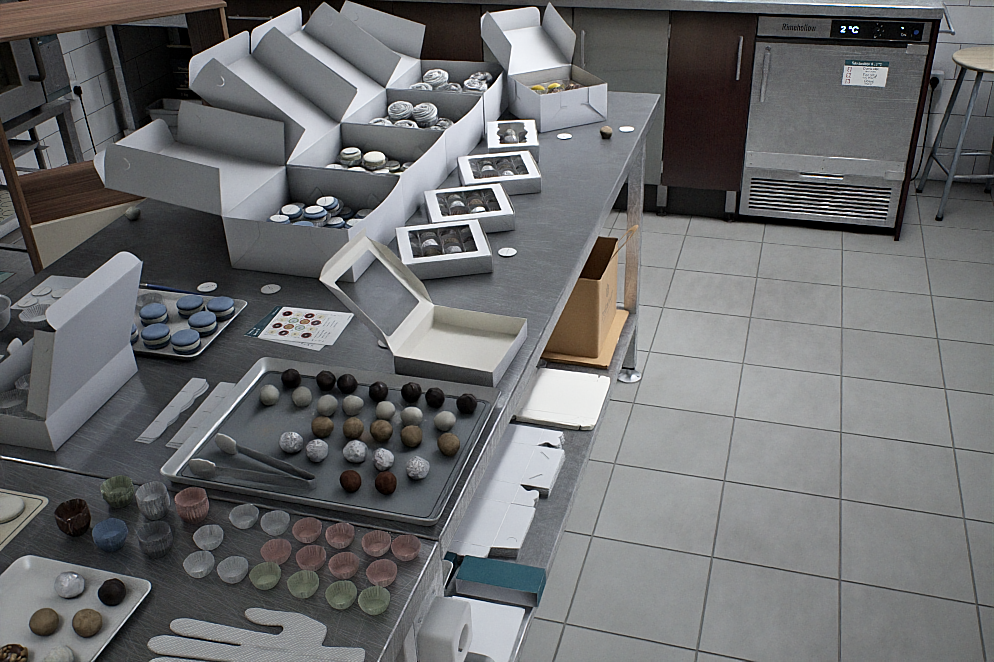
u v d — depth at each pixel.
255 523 1.270
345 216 2.011
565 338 2.759
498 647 1.905
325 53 2.441
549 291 1.769
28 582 1.191
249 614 1.132
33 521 1.289
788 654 2.178
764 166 3.887
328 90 2.222
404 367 1.546
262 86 2.188
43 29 2.285
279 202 2.037
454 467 1.346
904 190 3.772
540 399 2.601
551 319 1.701
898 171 3.745
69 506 1.270
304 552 1.210
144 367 1.600
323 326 1.689
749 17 3.616
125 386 1.555
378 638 1.101
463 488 1.315
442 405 1.472
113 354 1.517
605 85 2.482
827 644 2.198
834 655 2.171
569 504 2.268
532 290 1.775
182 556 1.223
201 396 1.523
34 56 3.172
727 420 2.918
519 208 2.083
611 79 3.881
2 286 3.515
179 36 5.036
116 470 1.374
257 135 2.022
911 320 3.365
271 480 1.323
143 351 1.618
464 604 1.226
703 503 2.611
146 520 1.283
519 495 2.264
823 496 2.620
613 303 2.917
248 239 1.844
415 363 1.534
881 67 3.579
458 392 1.496
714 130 3.863
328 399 1.451
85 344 1.398
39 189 2.634
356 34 2.421
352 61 2.462
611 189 2.152
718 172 3.944
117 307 1.451
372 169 2.211
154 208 2.152
